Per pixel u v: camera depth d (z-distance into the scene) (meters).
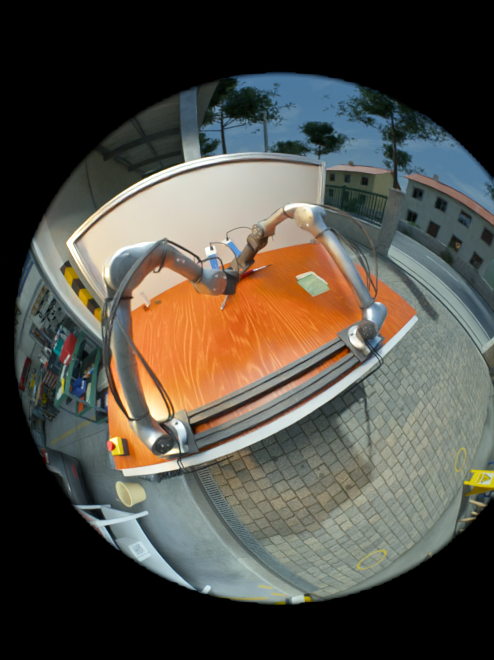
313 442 0.998
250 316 0.610
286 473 0.854
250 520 0.574
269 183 0.591
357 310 0.619
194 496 0.657
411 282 2.355
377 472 0.755
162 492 0.595
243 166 0.443
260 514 0.619
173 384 0.441
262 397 0.424
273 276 0.780
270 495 0.737
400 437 0.900
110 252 0.376
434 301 2.027
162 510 0.449
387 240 2.657
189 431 0.316
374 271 2.456
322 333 0.551
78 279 0.288
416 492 0.479
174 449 0.260
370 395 1.187
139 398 0.183
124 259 0.105
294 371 0.427
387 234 2.555
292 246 1.042
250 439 0.354
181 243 0.645
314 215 0.284
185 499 0.615
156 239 0.533
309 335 0.547
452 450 0.582
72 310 0.316
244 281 0.764
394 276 2.413
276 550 0.345
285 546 0.380
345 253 0.327
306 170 0.568
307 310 0.621
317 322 0.582
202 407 0.365
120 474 0.527
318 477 0.818
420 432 0.868
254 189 0.593
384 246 2.837
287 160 0.479
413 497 0.455
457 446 0.574
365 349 0.430
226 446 0.339
